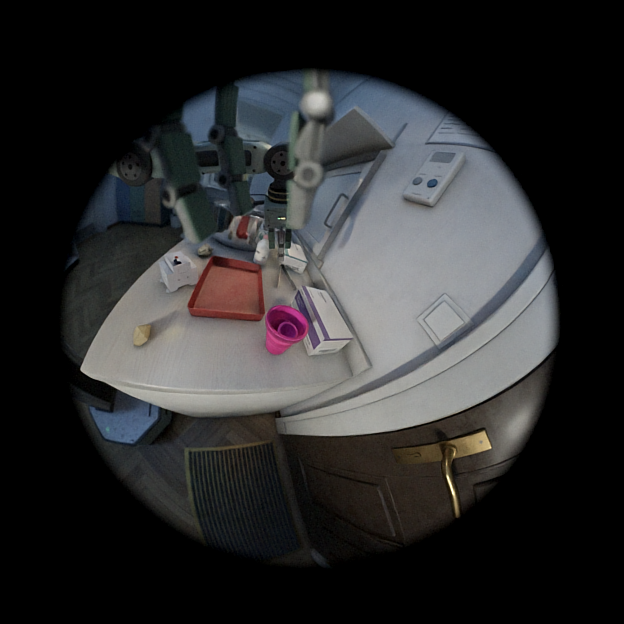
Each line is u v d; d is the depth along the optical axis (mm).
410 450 180
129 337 138
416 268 246
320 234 623
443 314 186
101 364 82
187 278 266
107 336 108
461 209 142
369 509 183
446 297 187
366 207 382
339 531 197
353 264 429
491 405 92
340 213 474
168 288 239
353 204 431
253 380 227
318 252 600
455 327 165
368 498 205
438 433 152
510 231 71
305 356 322
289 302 437
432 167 152
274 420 860
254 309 343
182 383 159
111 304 592
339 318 360
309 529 318
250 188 2224
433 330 202
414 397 205
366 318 363
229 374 212
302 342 348
